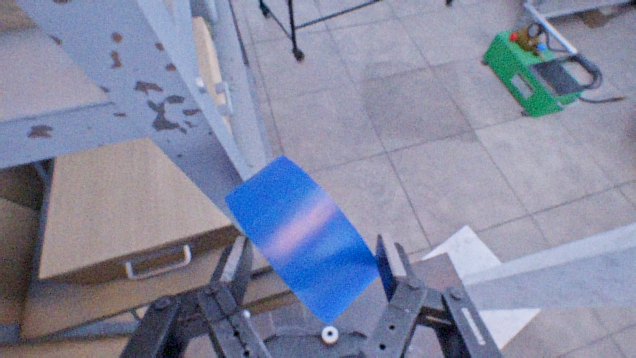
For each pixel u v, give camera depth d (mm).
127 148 552
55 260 451
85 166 531
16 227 542
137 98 139
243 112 734
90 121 145
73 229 475
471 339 105
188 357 273
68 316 506
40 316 505
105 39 111
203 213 494
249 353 95
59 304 515
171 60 127
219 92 632
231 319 105
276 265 143
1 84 140
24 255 543
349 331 109
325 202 154
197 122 164
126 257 471
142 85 133
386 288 149
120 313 527
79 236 470
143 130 157
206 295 120
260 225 149
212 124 175
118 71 124
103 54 116
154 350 98
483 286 866
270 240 146
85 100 136
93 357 635
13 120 132
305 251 147
